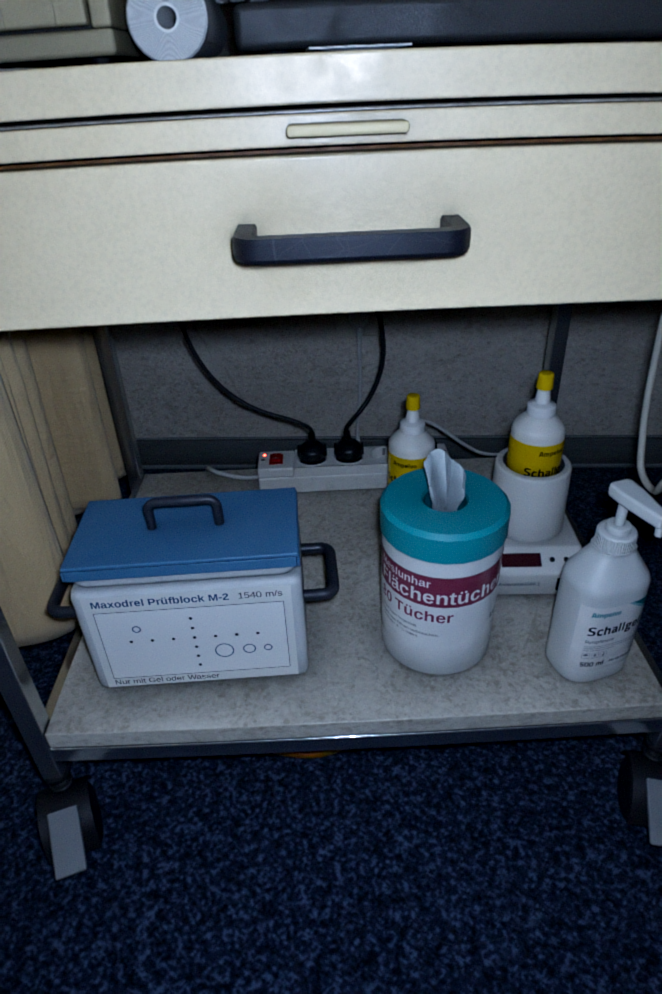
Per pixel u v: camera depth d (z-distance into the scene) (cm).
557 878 60.3
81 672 63.9
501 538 54.7
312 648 65.4
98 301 36.7
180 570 53.8
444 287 36.8
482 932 56.7
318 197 34.0
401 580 57.2
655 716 58.9
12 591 65.5
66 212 34.0
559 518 69.8
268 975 54.6
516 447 67.0
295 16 40.3
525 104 32.0
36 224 34.3
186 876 61.9
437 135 32.5
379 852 63.2
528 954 55.0
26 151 32.3
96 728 58.3
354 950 56.0
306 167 33.2
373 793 68.4
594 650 57.7
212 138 32.3
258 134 32.3
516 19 40.6
